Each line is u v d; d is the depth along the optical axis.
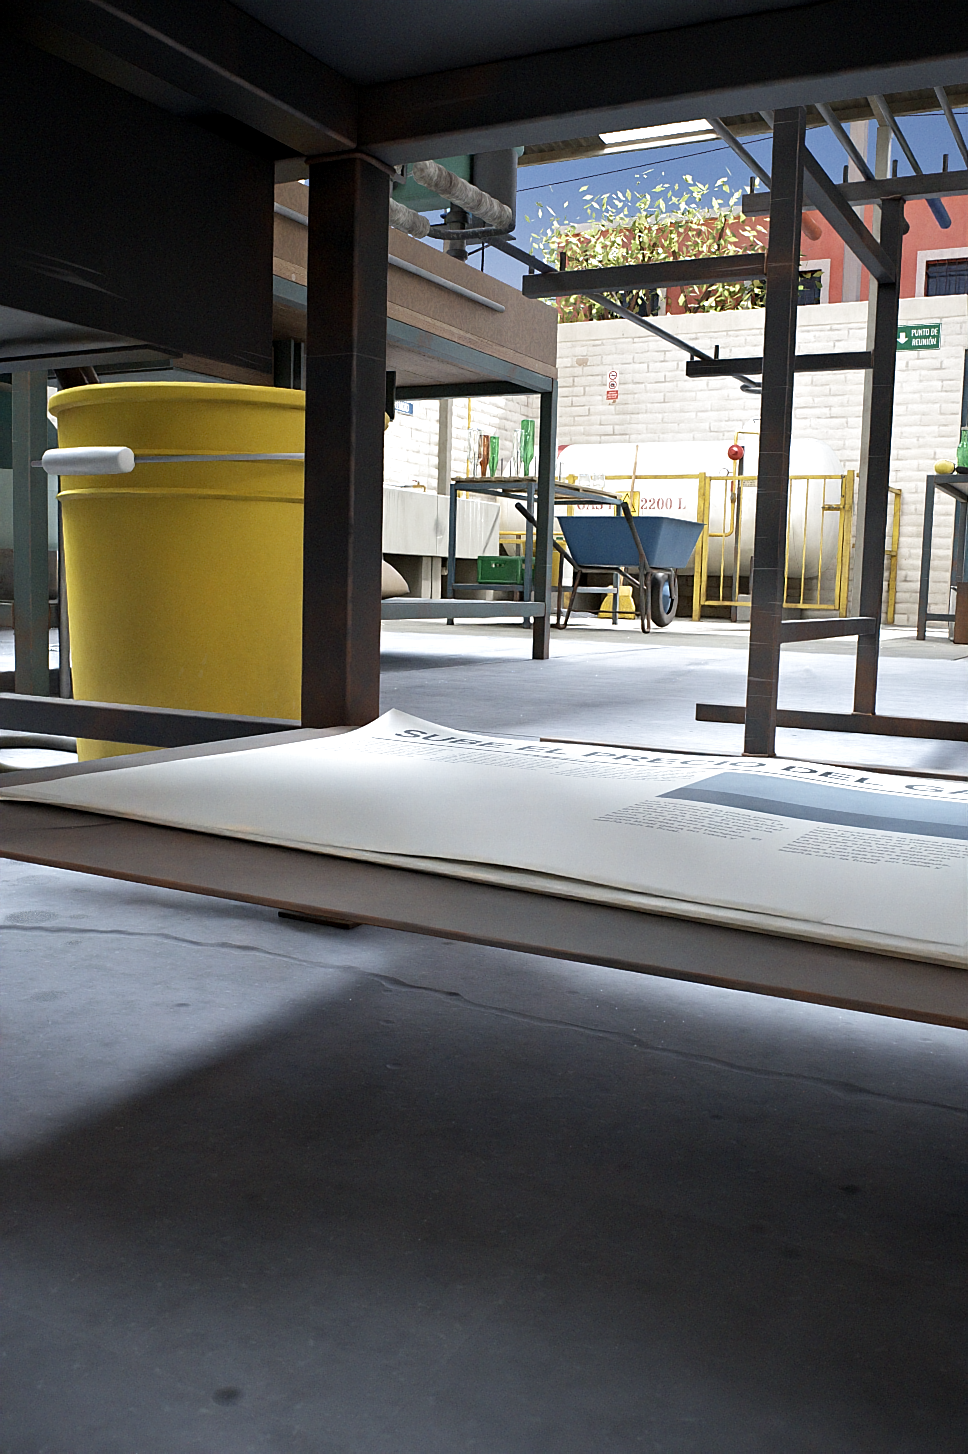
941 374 9.464
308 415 0.782
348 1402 0.333
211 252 0.732
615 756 0.647
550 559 3.740
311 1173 0.463
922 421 9.560
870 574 1.968
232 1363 0.348
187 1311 0.373
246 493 0.998
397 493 8.085
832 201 1.528
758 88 0.639
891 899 0.359
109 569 1.023
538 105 0.693
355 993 0.669
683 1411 0.333
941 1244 0.423
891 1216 0.442
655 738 1.851
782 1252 0.416
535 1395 0.338
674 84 0.656
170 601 1.009
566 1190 0.456
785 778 0.570
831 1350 0.362
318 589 0.789
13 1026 0.604
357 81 0.739
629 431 10.674
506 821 0.455
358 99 0.747
